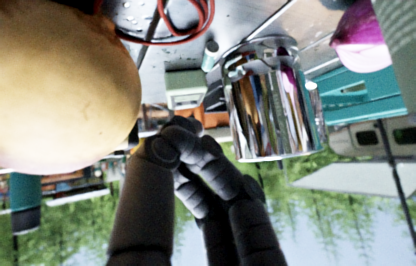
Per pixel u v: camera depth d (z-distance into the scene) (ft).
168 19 0.540
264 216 0.402
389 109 1.000
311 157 78.819
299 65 0.731
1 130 0.286
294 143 0.646
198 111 3.544
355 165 15.083
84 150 0.367
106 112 0.361
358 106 1.121
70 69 0.308
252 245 0.364
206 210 0.478
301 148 0.645
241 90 0.725
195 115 3.657
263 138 0.669
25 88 0.279
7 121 0.283
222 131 3.576
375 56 0.586
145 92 1.128
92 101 0.334
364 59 0.594
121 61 0.396
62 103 0.305
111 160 9.476
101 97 0.346
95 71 0.337
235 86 0.746
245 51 0.720
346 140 16.568
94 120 0.347
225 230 0.447
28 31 0.290
